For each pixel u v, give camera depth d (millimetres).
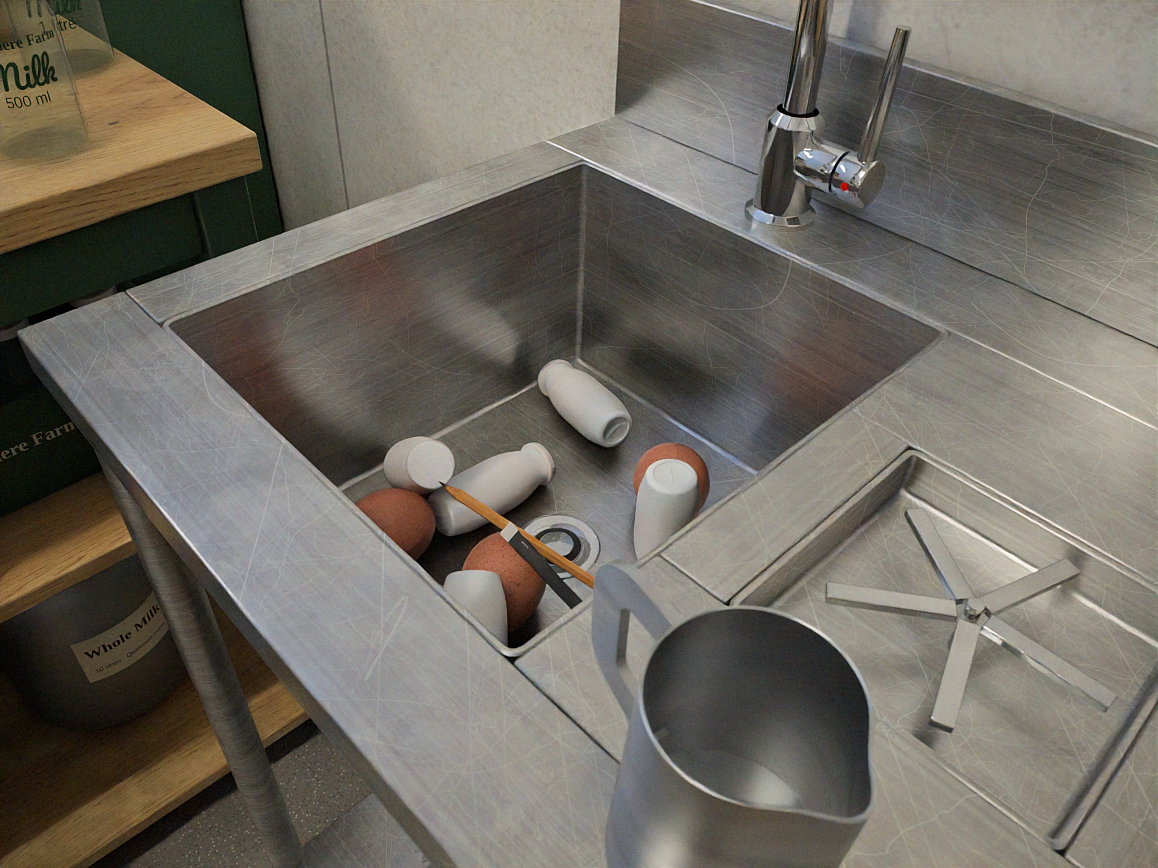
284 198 1483
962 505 483
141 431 485
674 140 799
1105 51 538
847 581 458
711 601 409
